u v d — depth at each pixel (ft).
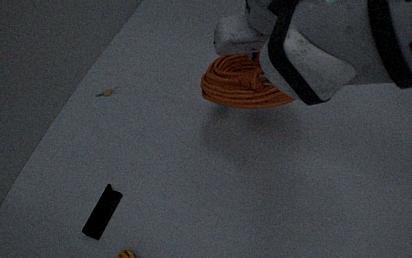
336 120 2.674
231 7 3.650
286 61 1.143
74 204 2.363
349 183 2.341
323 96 1.206
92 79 3.103
